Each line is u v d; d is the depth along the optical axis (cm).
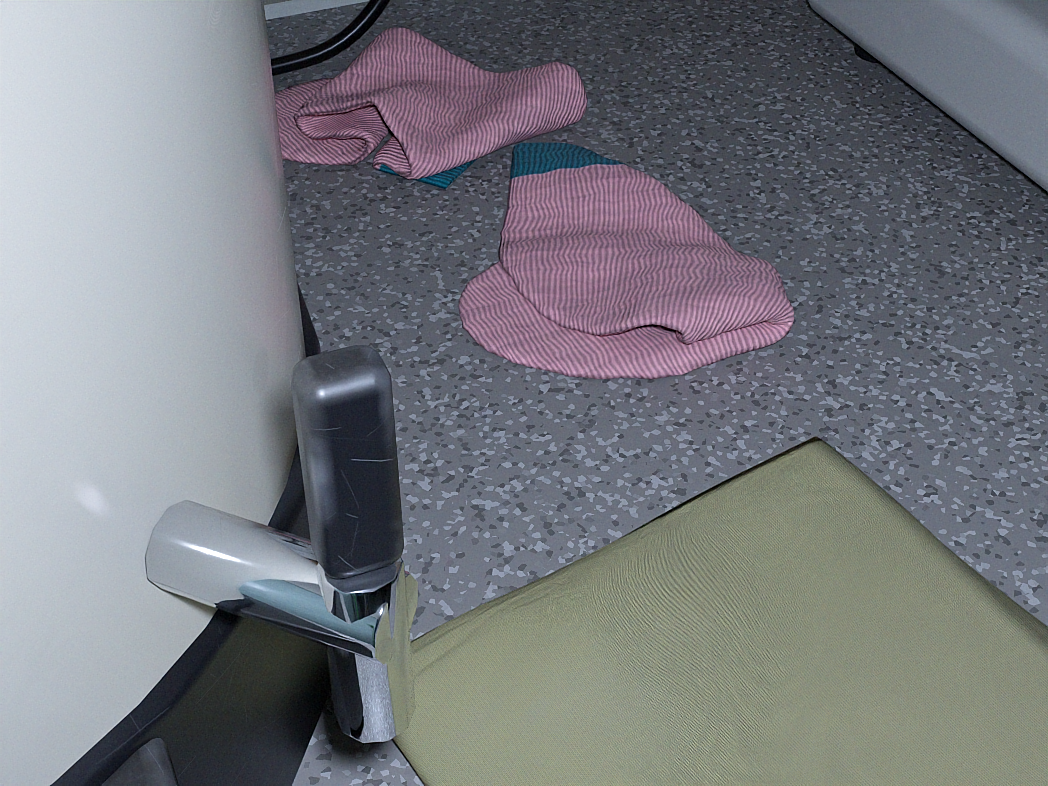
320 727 41.6
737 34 73.1
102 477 28.1
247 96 31.3
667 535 45.9
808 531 46.3
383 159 63.1
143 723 31.3
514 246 58.0
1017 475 49.1
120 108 25.8
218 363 31.1
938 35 62.1
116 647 30.1
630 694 40.3
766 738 40.5
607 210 59.6
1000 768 39.6
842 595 44.3
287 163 64.3
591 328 53.8
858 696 41.6
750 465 49.6
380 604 28.2
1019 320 55.4
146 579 30.3
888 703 41.4
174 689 31.9
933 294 56.7
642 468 49.5
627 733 39.5
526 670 40.7
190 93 28.0
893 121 66.6
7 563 26.7
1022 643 42.7
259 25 32.7
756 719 41.0
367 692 29.6
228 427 32.1
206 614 32.9
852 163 63.9
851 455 49.9
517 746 39.4
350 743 41.2
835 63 70.7
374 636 28.2
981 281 57.3
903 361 53.7
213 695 33.3
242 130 31.0
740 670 42.2
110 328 27.1
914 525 46.5
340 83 66.1
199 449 31.0
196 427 30.7
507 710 40.0
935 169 63.5
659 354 52.8
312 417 25.4
